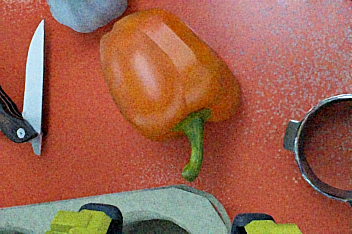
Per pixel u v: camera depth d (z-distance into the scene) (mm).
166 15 250
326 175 275
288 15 281
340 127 272
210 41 300
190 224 256
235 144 295
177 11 308
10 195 361
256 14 288
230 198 297
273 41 285
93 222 123
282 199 285
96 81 331
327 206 275
